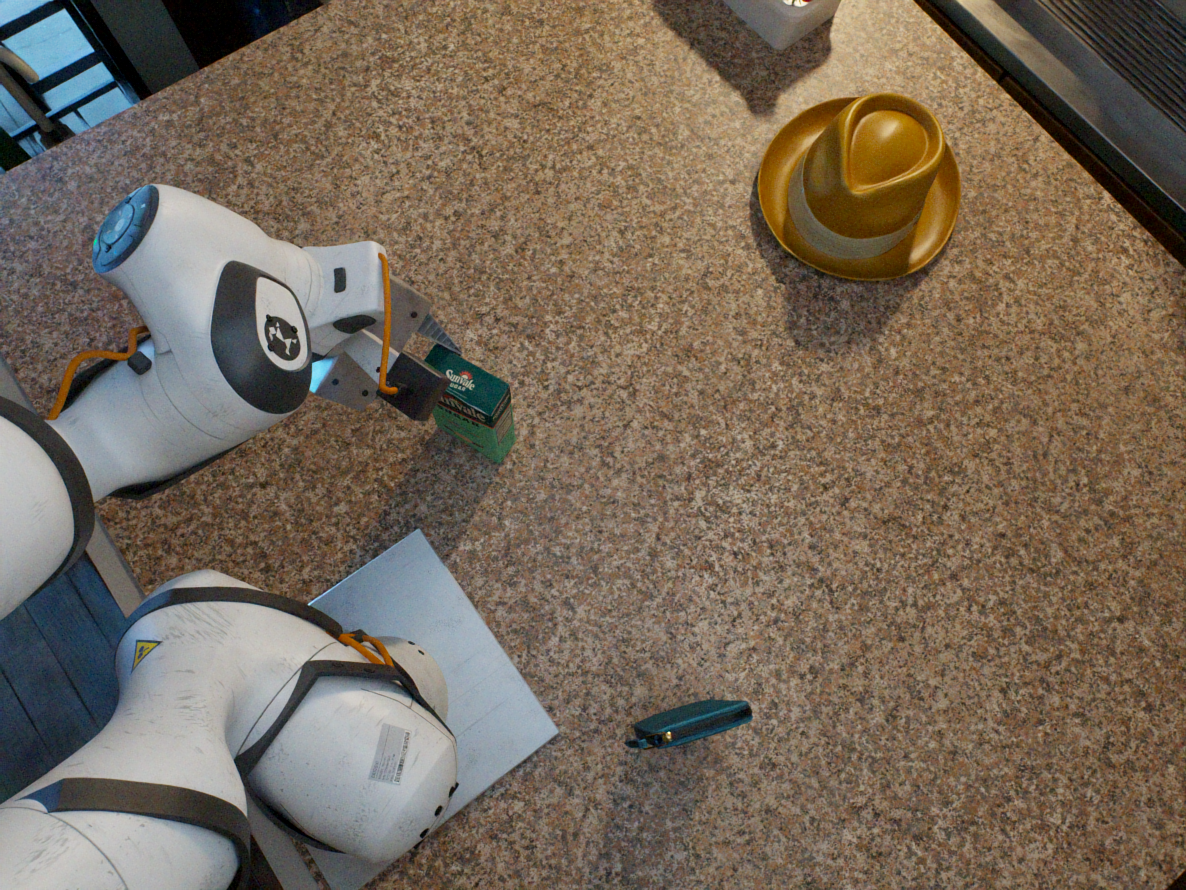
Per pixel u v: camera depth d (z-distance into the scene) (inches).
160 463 23.19
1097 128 46.37
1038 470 39.97
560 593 37.45
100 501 37.86
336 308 25.60
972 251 43.28
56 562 15.69
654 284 42.05
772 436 39.96
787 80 45.93
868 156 39.93
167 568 37.12
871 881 34.55
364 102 44.50
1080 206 44.31
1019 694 36.94
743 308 41.85
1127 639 37.81
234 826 17.06
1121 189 47.30
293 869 33.98
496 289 41.64
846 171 39.24
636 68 45.78
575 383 40.36
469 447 39.24
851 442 40.02
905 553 38.57
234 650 20.81
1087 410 40.96
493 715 35.45
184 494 38.10
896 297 42.35
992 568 38.52
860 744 36.08
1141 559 38.90
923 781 35.74
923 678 36.98
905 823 35.24
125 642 21.55
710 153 44.39
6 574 14.24
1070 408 40.96
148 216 21.60
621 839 34.65
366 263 25.80
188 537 37.55
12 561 14.30
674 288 42.02
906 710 36.56
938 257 43.10
